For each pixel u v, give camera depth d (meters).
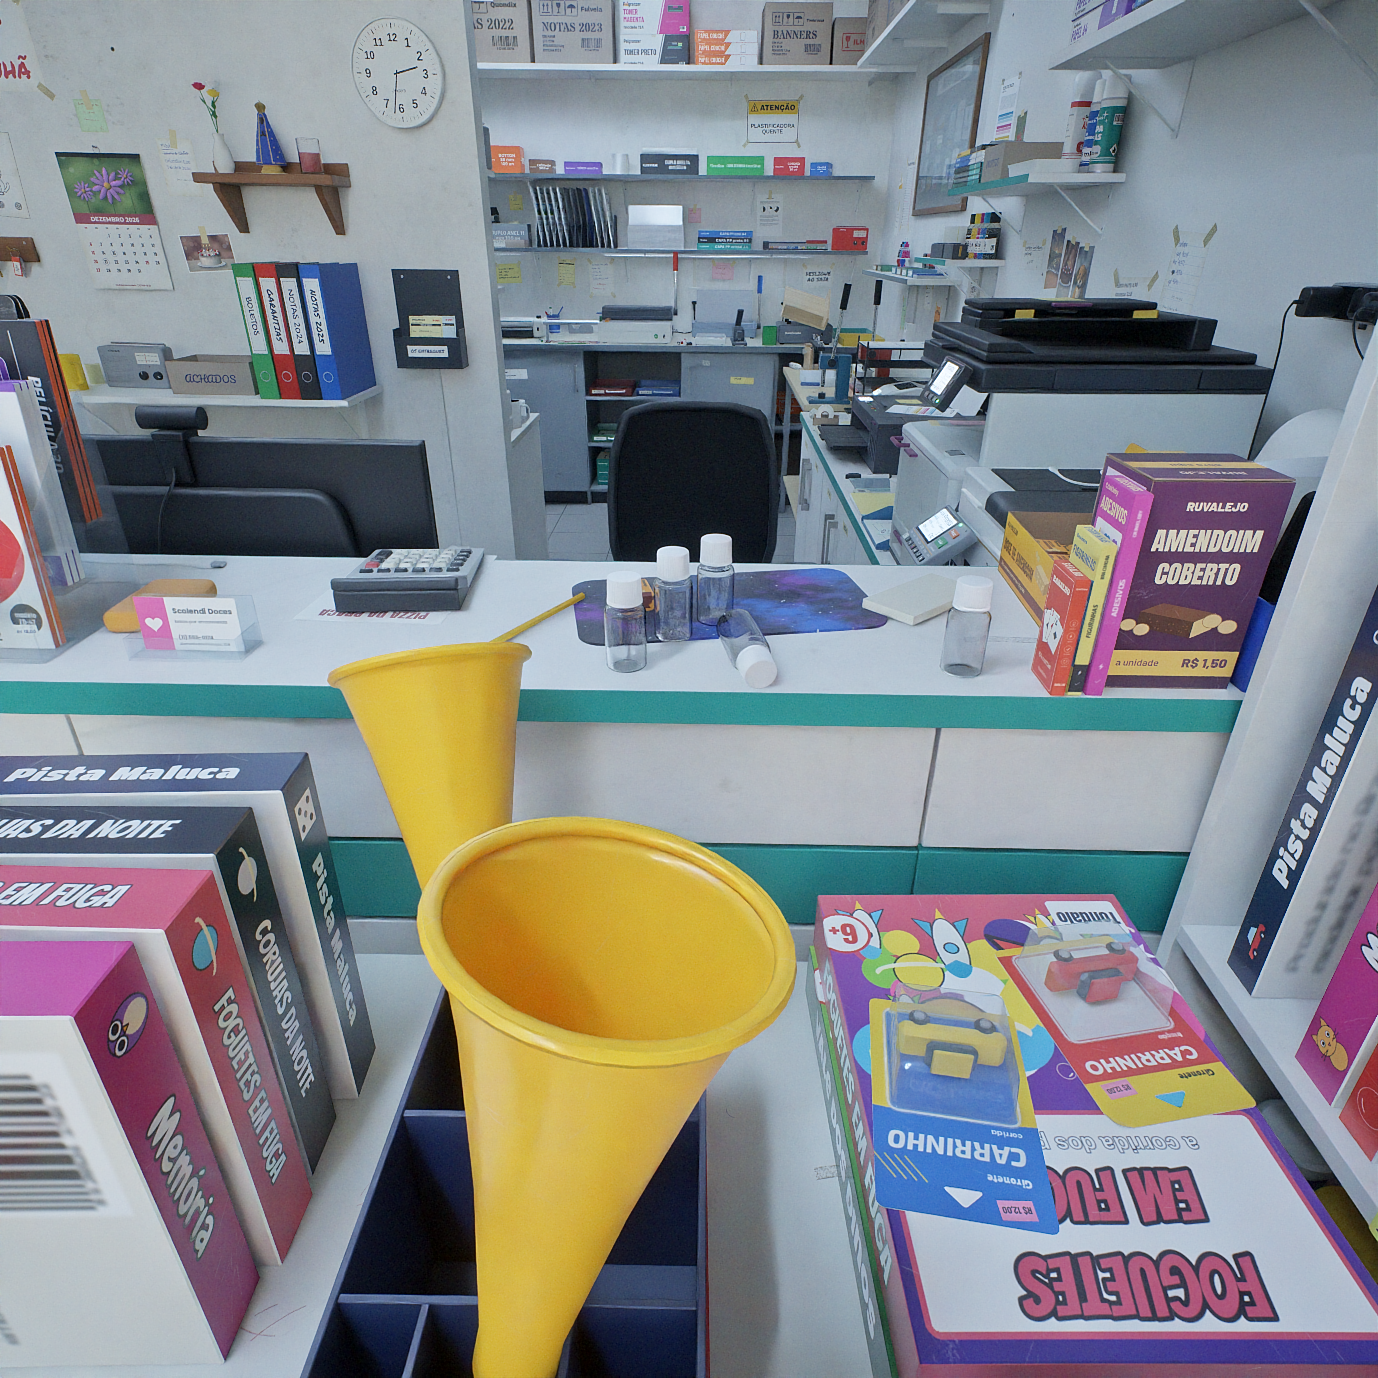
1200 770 0.784
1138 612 0.715
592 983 0.383
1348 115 1.367
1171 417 1.422
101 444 1.035
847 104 4.797
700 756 0.787
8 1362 0.538
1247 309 1.604
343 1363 0.426
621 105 4.817
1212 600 0.709
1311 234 1.441
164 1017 0.482
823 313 4.838
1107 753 0.778
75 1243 0.483
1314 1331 0.462
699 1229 0.445
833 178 4.725
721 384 4.838
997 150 2.345
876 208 5.023
